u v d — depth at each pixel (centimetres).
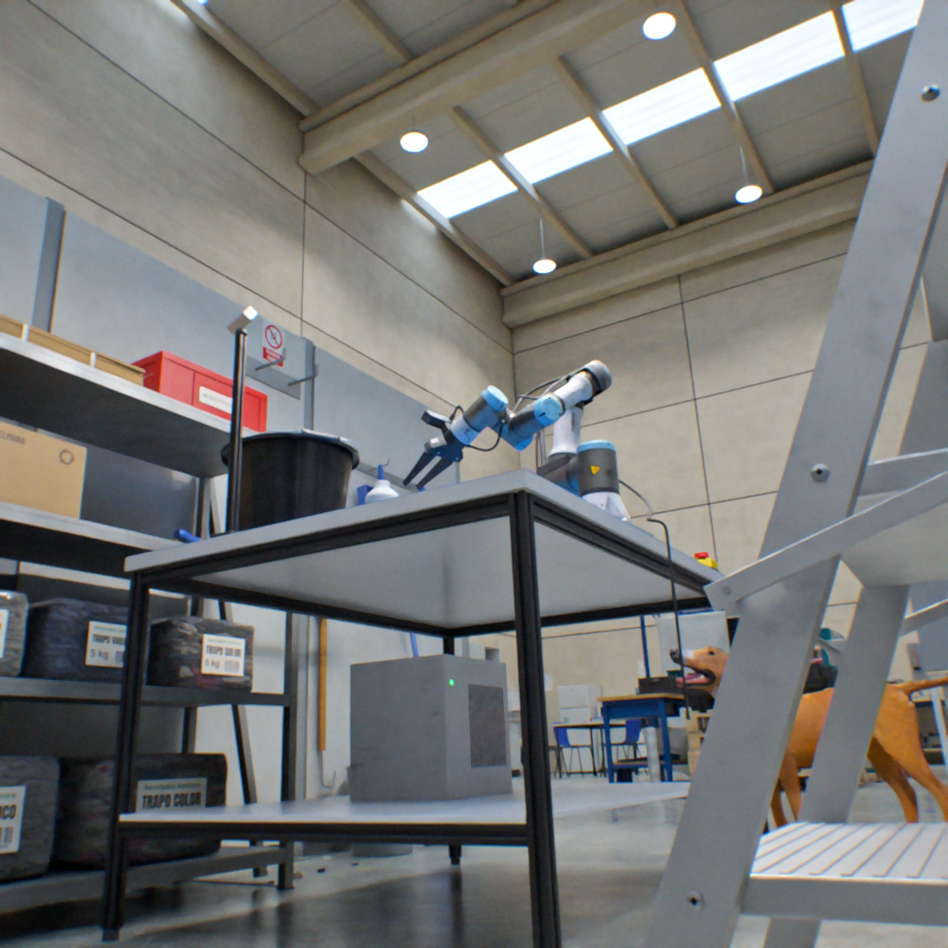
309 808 171.3
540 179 1544.8
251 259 1186.7
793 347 1514.8
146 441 255.3
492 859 279.0
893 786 266.1
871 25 1239.9
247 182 1212.8
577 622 267.3
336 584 213.2
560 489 153.1
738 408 1540.5
